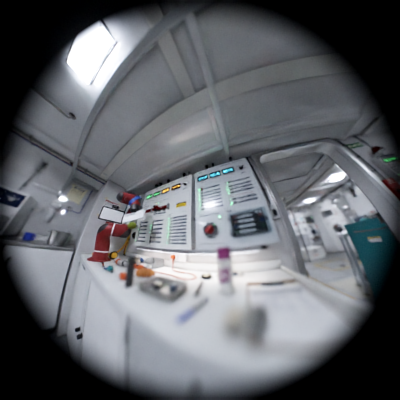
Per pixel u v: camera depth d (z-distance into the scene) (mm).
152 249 716
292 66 208
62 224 698
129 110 444
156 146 750
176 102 456
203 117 559
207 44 201
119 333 138
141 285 272
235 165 748
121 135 591
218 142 751
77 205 917
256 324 93
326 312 76
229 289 270
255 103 445
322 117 395
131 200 655
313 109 374
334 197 864
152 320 139
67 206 787
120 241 1054
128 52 186
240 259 541
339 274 741
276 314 125
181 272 557
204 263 623
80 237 652
